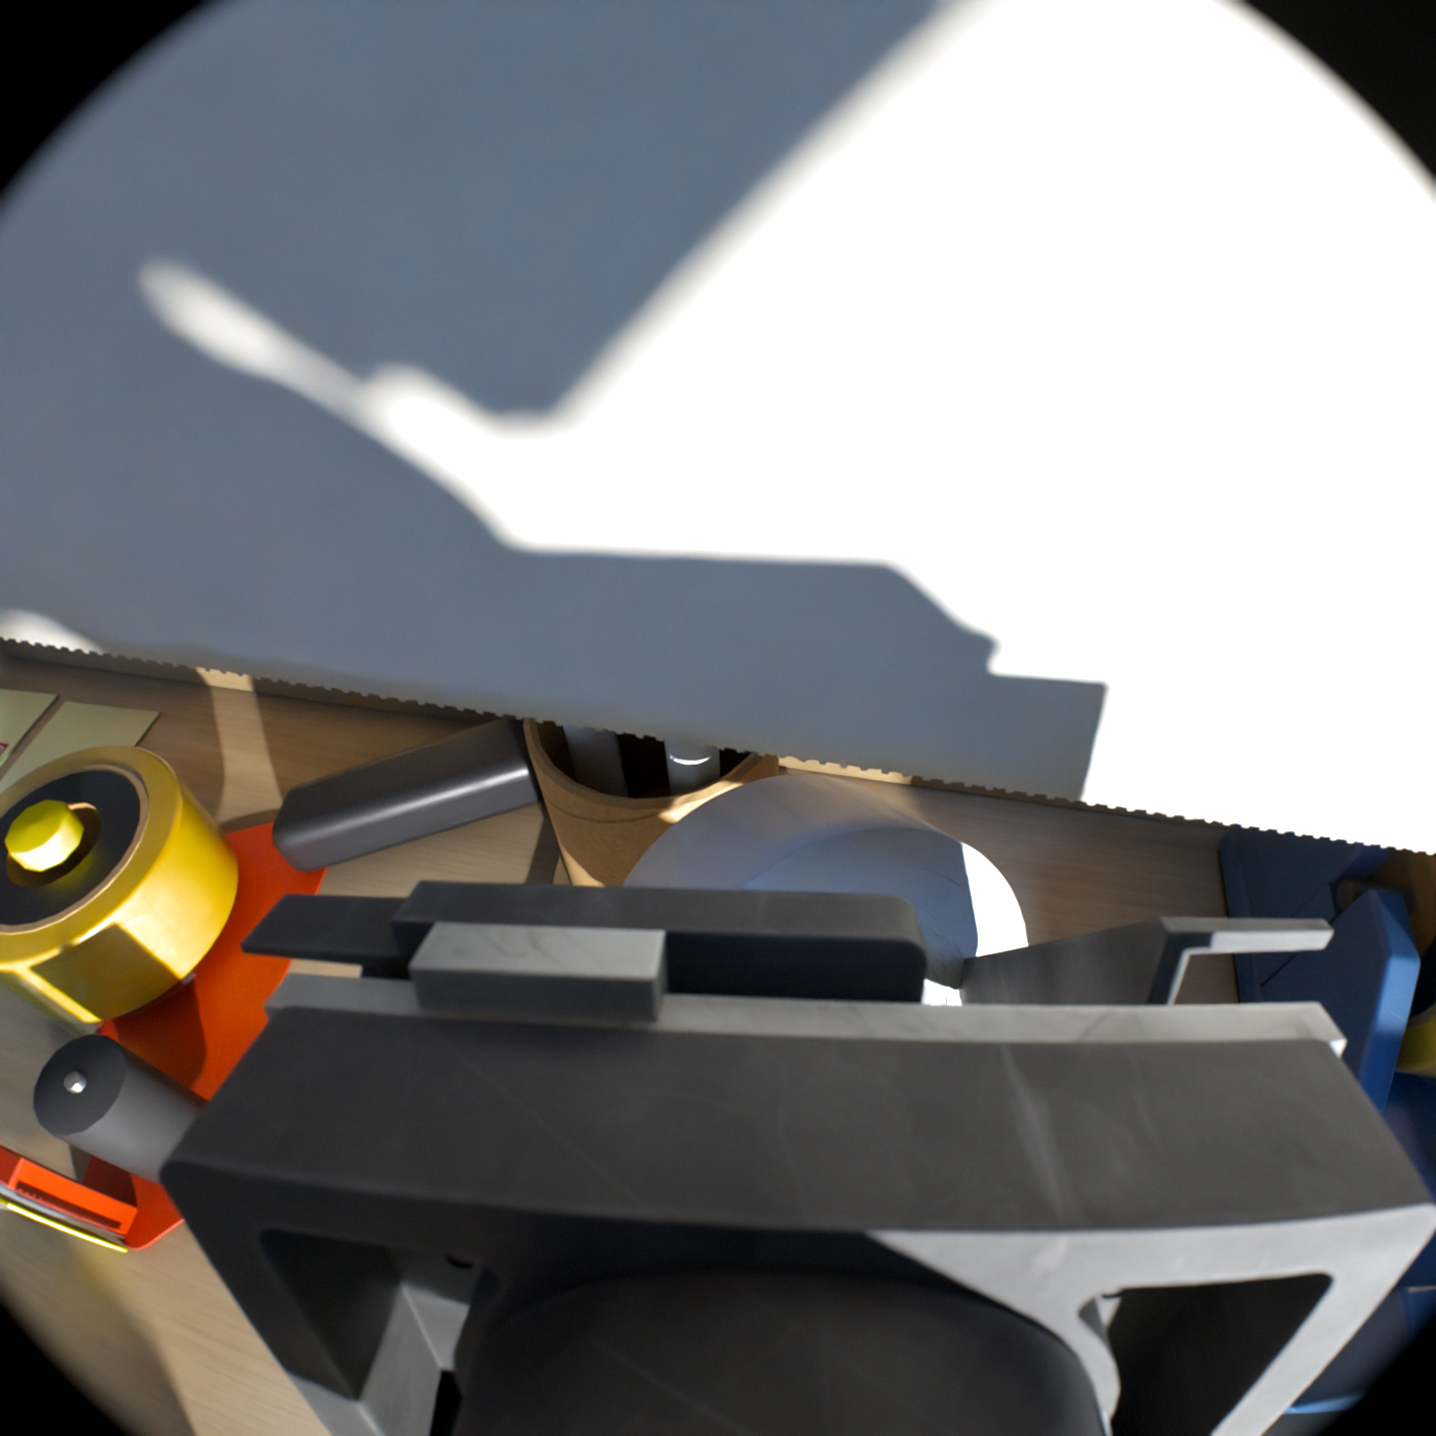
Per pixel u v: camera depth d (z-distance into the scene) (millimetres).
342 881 320
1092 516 86
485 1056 66
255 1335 212
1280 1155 54
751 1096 62
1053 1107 60
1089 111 60
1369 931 202
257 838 334
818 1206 53
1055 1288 53
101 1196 217
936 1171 55
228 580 111
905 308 75
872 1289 52
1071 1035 67
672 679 112
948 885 167
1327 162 58
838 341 78
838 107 64
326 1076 64
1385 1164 52
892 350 78
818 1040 67
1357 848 217
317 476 97
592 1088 63
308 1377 70
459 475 94
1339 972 213
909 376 79
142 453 98
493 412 88
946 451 84
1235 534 85
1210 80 56
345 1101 61
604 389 85
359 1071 64
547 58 64
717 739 119
